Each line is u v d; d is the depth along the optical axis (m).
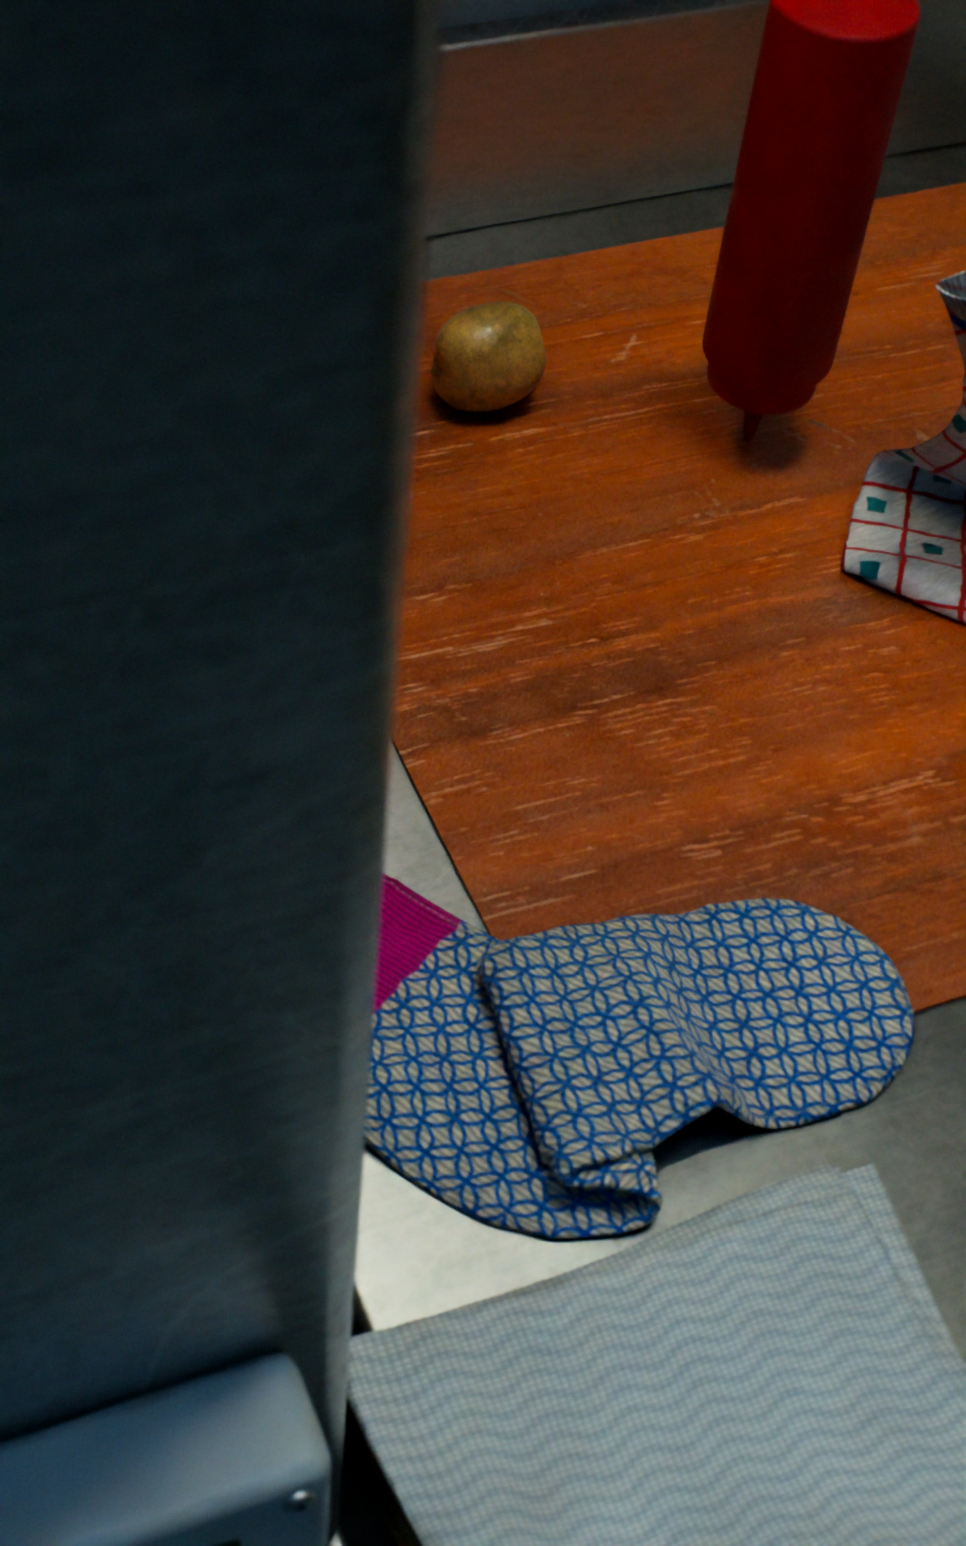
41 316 0.279
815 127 0.785
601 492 0.902
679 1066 0.682
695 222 1.045
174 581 0.323
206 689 0.343
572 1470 0.611
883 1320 0.647
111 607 0.322
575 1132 0.668
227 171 0.274
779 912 0.752
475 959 0.729
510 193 1.019
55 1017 0.391
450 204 1.011
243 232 0.282
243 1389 0.511
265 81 0.267
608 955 0.718
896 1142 0.699
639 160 1.035
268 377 0.301
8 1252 0.443
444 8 0.959
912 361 0.977
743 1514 0.605
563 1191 0.673
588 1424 0.620
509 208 1.026
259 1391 0.511
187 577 0.323
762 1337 0.641
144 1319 0.486
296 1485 0.499
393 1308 0.647
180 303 0.286
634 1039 0.693
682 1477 0.612
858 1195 0.683
